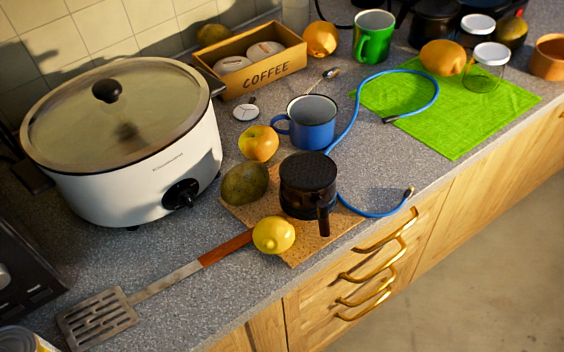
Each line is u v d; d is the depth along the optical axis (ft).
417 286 5.617
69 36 3.123
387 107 3.251
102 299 2.558
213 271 2.610
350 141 3.098
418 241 4.150
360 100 3.309
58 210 2.932
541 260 5.702
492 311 5.378
